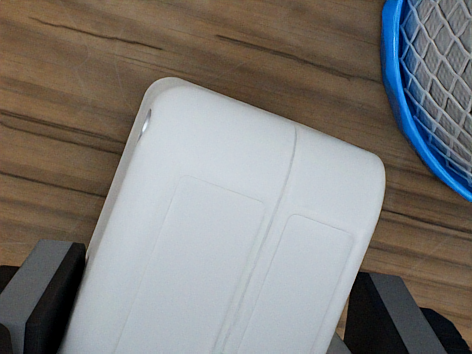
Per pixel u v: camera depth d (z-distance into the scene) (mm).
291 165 107
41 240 137
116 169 169
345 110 172
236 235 106
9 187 167
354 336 137
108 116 167
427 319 133
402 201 176
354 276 109
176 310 106
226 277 106
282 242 106
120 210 106
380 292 130
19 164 167
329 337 109
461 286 179
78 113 167
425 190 176
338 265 108
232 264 106
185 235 105
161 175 104
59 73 165
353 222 107
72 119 167
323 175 107
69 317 122
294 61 170
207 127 106
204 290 106
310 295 108
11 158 166
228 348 108
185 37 167
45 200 168
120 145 168
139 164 106
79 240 170
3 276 131
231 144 106
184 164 104
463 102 140
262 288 107
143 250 105
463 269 179
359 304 135
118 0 165
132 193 106
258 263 107
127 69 167
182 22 166
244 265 106
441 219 177
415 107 166
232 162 105
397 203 176
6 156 166
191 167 104
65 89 166
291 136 109
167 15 166
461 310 180
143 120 114
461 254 178
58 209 169
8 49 164
